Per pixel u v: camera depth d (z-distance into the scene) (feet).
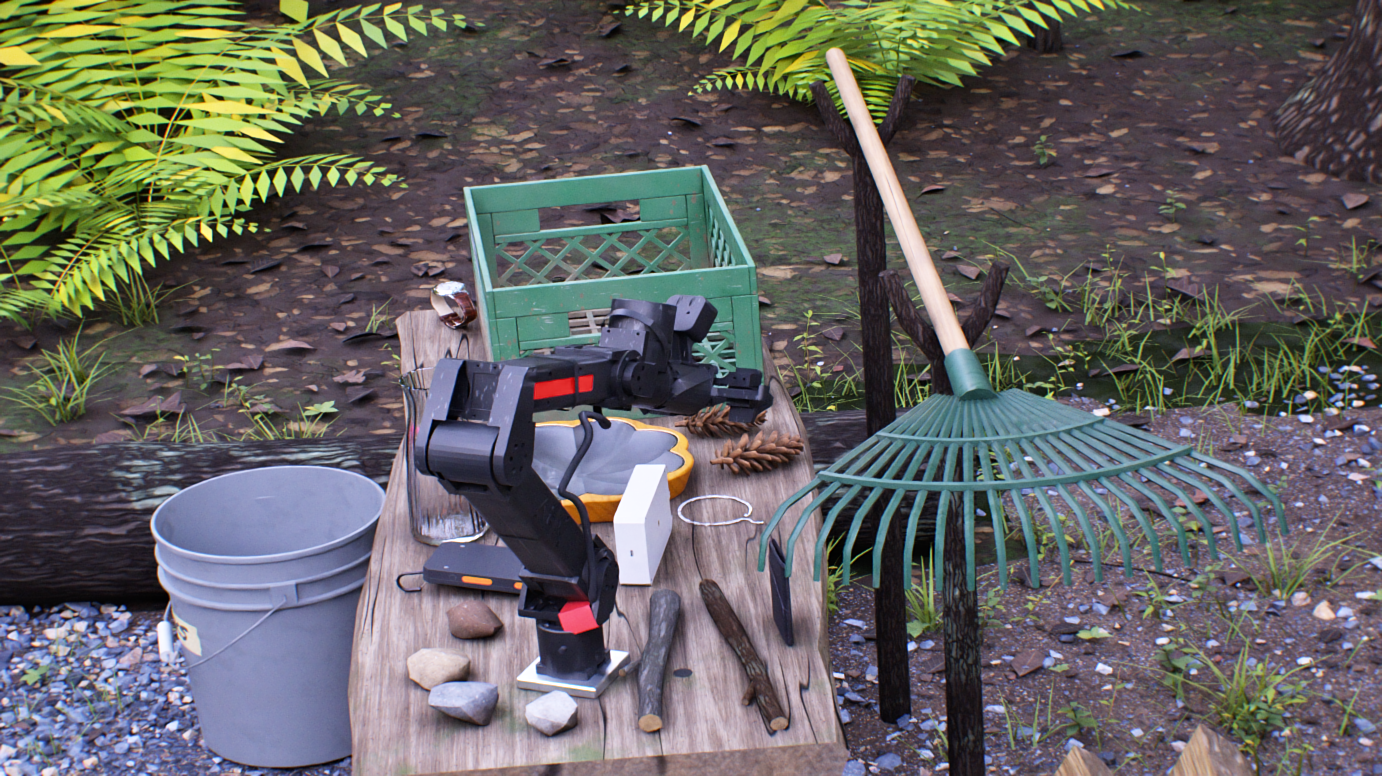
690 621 9.517
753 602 9.618
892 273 9.508
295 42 20.606
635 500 9.796
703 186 12.094
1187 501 8.286
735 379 9.485
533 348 10.959
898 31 21.151
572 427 10.828
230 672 12.626
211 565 12.354
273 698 12.644
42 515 14.129
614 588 9.093
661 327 9.261
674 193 12.118
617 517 9.680
